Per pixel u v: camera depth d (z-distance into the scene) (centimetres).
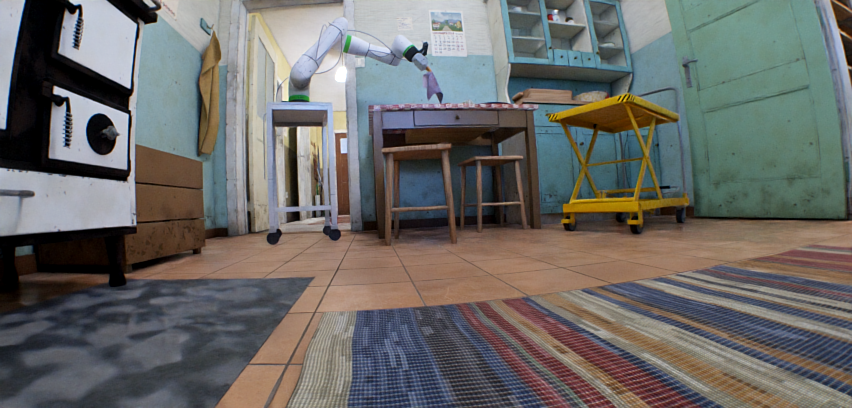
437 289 68.4
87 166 59.3
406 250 131.2
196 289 72.6
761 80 126.1
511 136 218.0
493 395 27.1
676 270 62.7
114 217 68.9
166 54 175.7
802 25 98.1
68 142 50.1
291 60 493.8
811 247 58.9
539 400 25.3
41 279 77.6
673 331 33.6
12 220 41.2
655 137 219.1
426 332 43.8
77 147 56.1
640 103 129.2
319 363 35.4
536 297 55.6
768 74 121.6
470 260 100.4
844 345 18.9
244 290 72.1
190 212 133.5
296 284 77.7
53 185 50.8
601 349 32.9
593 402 23.6
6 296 56.3
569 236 141.7
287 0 255.2
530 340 38.1
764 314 31.5
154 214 107.3
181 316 52.3
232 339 43.0
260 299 64.4
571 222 161.0
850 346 18.3
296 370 34.7
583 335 37.2
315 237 209.9
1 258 74.0
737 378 21.2
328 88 633.7
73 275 86.0
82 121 57.2
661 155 221.6
